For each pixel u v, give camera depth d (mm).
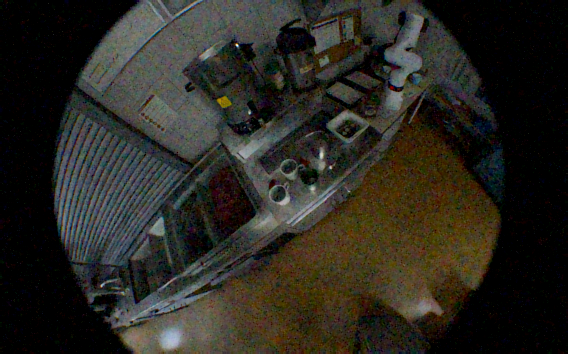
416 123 1386
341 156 652
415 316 712
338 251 1251
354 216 1321
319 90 702
